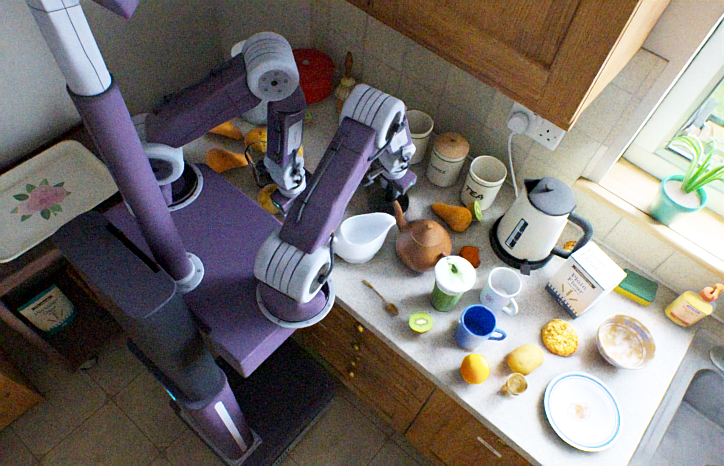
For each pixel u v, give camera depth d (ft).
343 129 2.785
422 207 4.811
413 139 4.790
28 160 5.392
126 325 3.049
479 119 4.806
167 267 2.951
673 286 4.546
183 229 3.360
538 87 2.977
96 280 2.571
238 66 2.892
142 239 3.293
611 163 4.205
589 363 4.117
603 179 4.443
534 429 3.798
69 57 1.753
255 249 3.326
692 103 3.933
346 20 5.135
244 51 2.911
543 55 2.854
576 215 4.050
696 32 3.214
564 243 4.731
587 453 3.739
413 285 4.358
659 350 4.232
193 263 3.206
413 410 5.228
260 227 3.420
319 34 5.538
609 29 2.510
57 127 5.878
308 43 5.800
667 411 3.952
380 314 4.187
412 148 3.635
